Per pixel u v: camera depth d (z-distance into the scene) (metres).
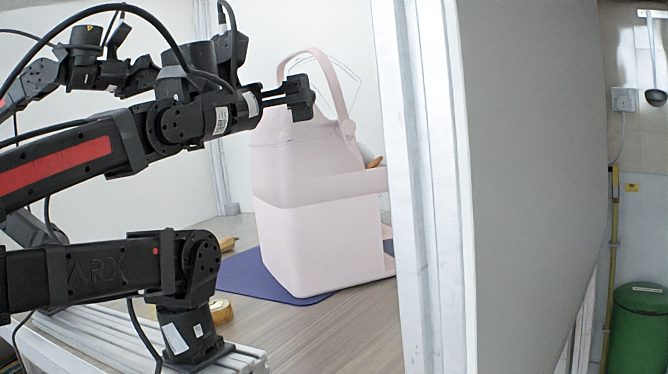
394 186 0.240
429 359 0.278
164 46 1.187
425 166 0.237
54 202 0.997
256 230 1.221
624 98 1.365
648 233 1.568
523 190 0.305
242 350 0.514
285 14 1.139
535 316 0.378
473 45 0.207
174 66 0.411
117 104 1.103
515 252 0.301
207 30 1.271
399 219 0.246
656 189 1.491
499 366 0.300
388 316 0.637
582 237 0.596
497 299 0.277
